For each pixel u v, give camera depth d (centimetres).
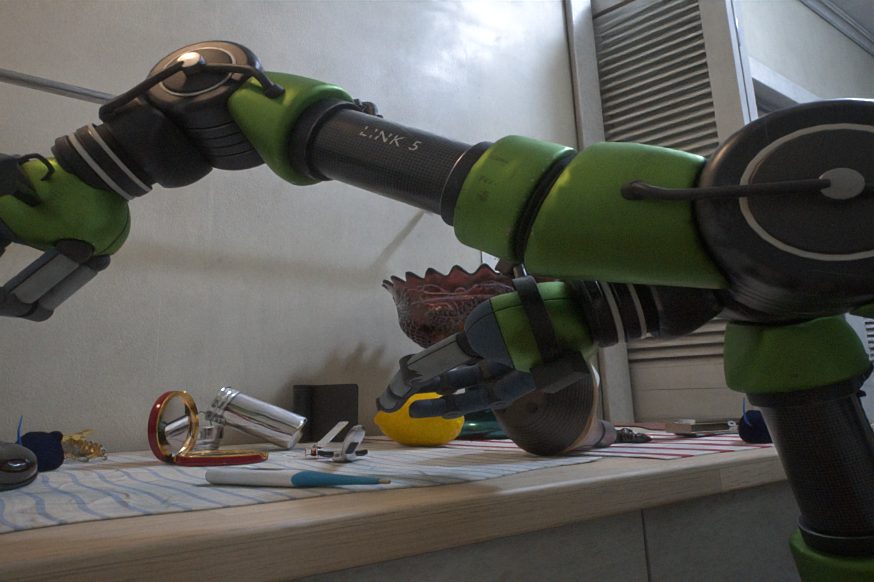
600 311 38.9
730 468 53.7
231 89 40.4
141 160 41.5
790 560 59.6
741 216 28.3
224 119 41.5
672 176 30.2
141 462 62.7
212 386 87.3
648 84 155.7
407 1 123.6
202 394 86.2
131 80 88.8
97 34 87.3
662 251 30.8
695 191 28.2
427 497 36.8
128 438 79.9
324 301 100.1
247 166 45.8
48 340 76.8
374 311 105.3
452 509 36.1
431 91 122.8
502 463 53.5
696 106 144.1
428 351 44.2
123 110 40.8
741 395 124.6
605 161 31.7
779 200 27.6
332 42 110.9
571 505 41.8
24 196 38.7
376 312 105.5
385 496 37.5
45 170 41.0
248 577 28.8
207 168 45.7
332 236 103.3
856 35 281.5
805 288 27.2
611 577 45.0
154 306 84.8
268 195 97.9
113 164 41.4
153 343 83.8
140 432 80.8
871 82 286.5
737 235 28.2
